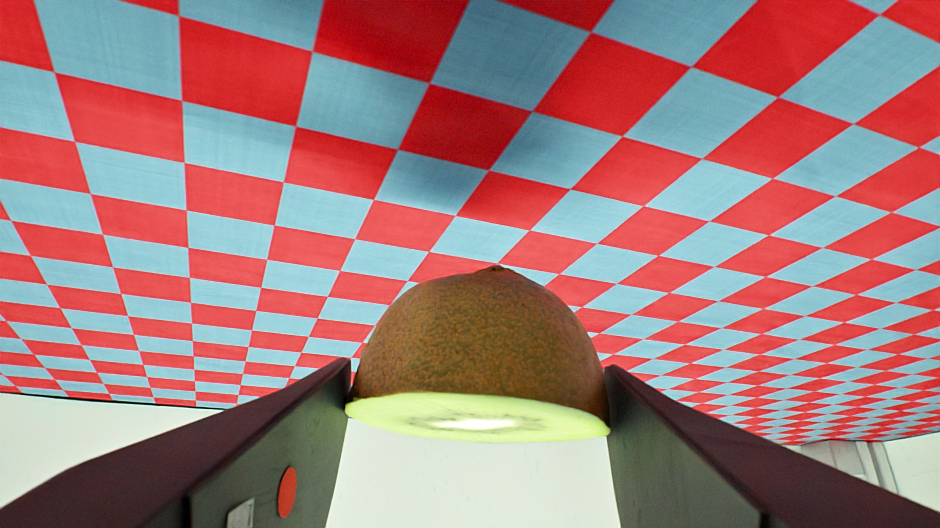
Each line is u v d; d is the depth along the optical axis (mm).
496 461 495
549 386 106
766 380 378
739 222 195
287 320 268
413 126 149
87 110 141
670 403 105
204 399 399
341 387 127
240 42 124
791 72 134
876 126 151
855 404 449
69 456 383
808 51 128
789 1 116
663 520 95
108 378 350
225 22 119
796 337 302
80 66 128
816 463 79
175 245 203
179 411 418
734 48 127
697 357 330
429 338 112
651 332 291
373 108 143
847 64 132
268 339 291
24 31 119
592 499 513
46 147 153
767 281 238
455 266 221
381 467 453
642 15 119
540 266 222
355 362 327
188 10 116
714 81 136
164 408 415
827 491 71
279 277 227
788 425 519
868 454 598
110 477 70
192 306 252
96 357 314
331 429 120
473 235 200
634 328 285
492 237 201
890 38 125
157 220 188
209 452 79
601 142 156
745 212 189
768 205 186
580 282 236
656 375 362
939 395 429
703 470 81
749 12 119
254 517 84
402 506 448
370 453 454
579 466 522
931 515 65
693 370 354
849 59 130
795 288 245
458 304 115
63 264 214
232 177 167
